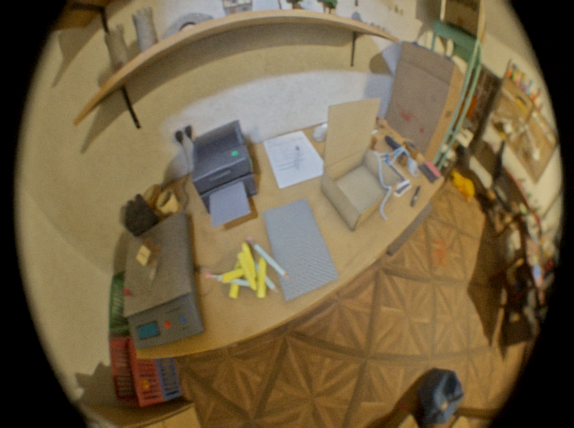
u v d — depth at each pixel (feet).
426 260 3.567
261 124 2.257
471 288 2.449
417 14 1.527
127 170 1.480
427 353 2.018
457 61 2.974
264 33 1.424
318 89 2.257
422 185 1.715
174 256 1.118
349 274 1.190
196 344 0.865
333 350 2.714
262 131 2.341
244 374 2.436
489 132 3.590
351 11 1.472
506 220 2.959
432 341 2.152
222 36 1.248
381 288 3.406
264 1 1.140
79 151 0.739
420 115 2.270
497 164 2.667
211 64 1.406
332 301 3.408
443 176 5.310
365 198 1.629
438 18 1.540
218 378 2.299
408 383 1.742
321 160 2.038
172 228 1.289
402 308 2.967
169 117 1.508
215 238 1.447
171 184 1.976
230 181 1.489
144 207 1.344
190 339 0.881
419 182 1.750
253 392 2.181
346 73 2.226
